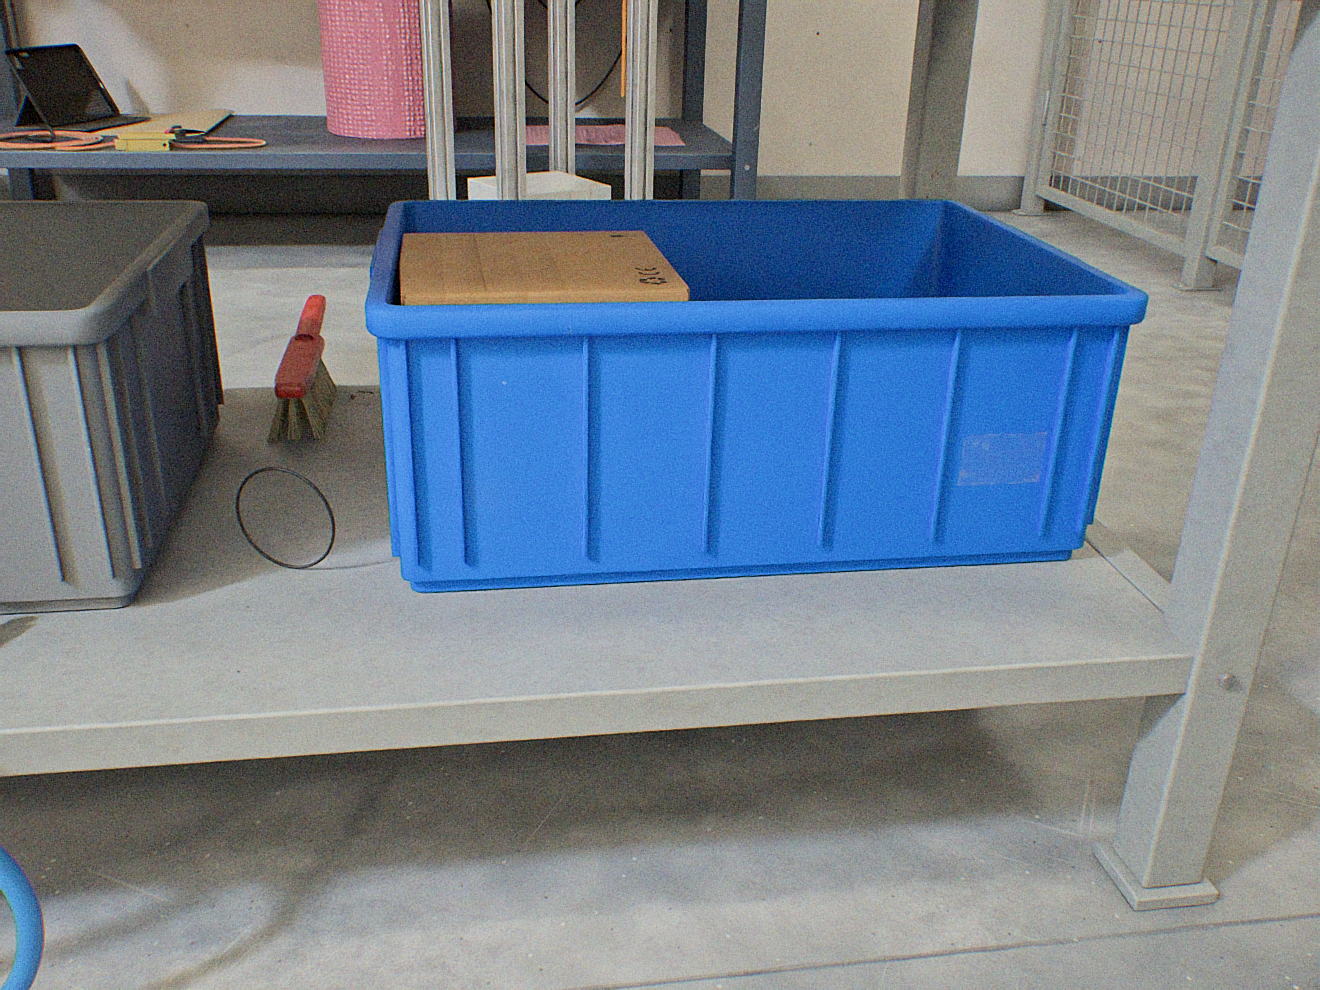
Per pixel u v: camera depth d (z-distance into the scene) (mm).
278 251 2833
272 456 1127
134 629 837
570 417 848
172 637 828
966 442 906
